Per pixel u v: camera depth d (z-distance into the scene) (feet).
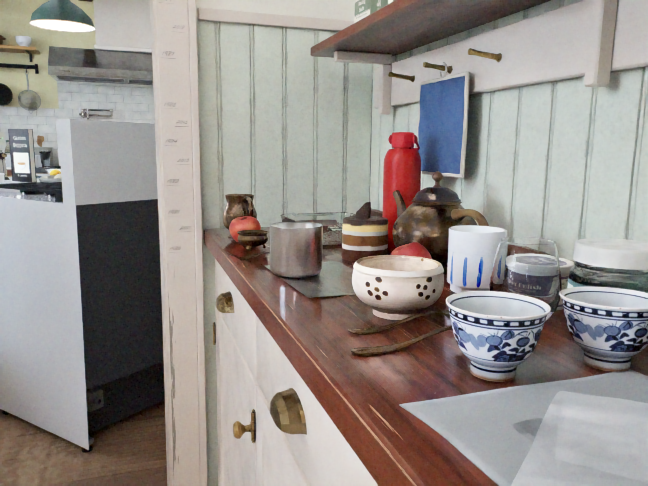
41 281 7.167
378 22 3.412
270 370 2.797
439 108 3.739
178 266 4.776
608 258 2.038
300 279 3.001
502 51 3.200
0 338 7.906
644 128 2.420
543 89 2.993
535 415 1.493
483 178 3.532
